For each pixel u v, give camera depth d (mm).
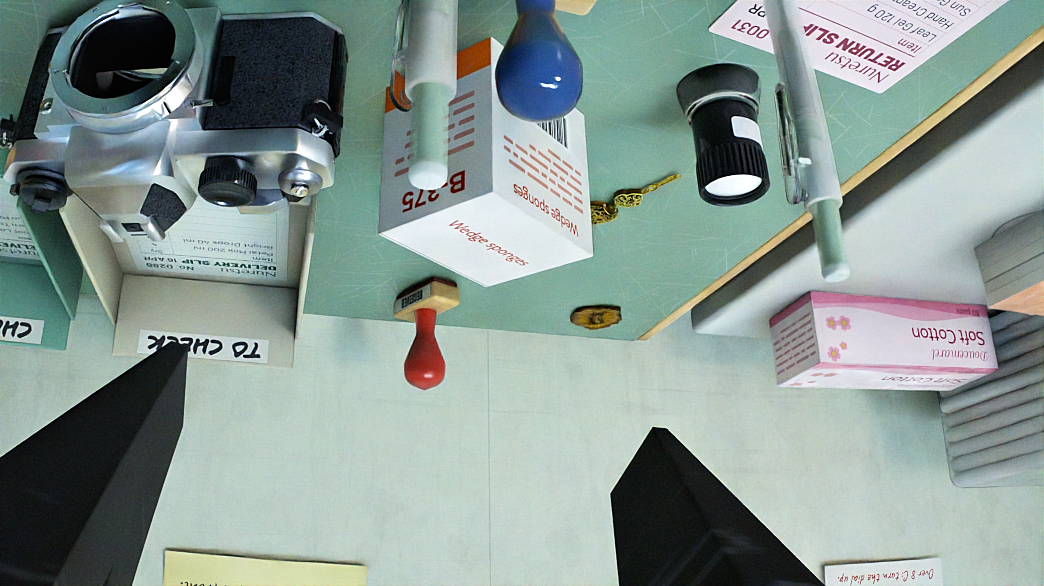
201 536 580
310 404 639
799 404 765
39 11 310
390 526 623
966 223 508
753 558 62
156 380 61
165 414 63
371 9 325
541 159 352
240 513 595
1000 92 391
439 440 658
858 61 353
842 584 706
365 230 514
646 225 513
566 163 370
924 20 324
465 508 644
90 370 599
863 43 341
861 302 624
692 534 66
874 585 715
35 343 523
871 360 607
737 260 564
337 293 611
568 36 343
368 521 619
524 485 664
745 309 654
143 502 62
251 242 516
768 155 434
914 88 372
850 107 389
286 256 537
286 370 643
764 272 606
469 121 334
